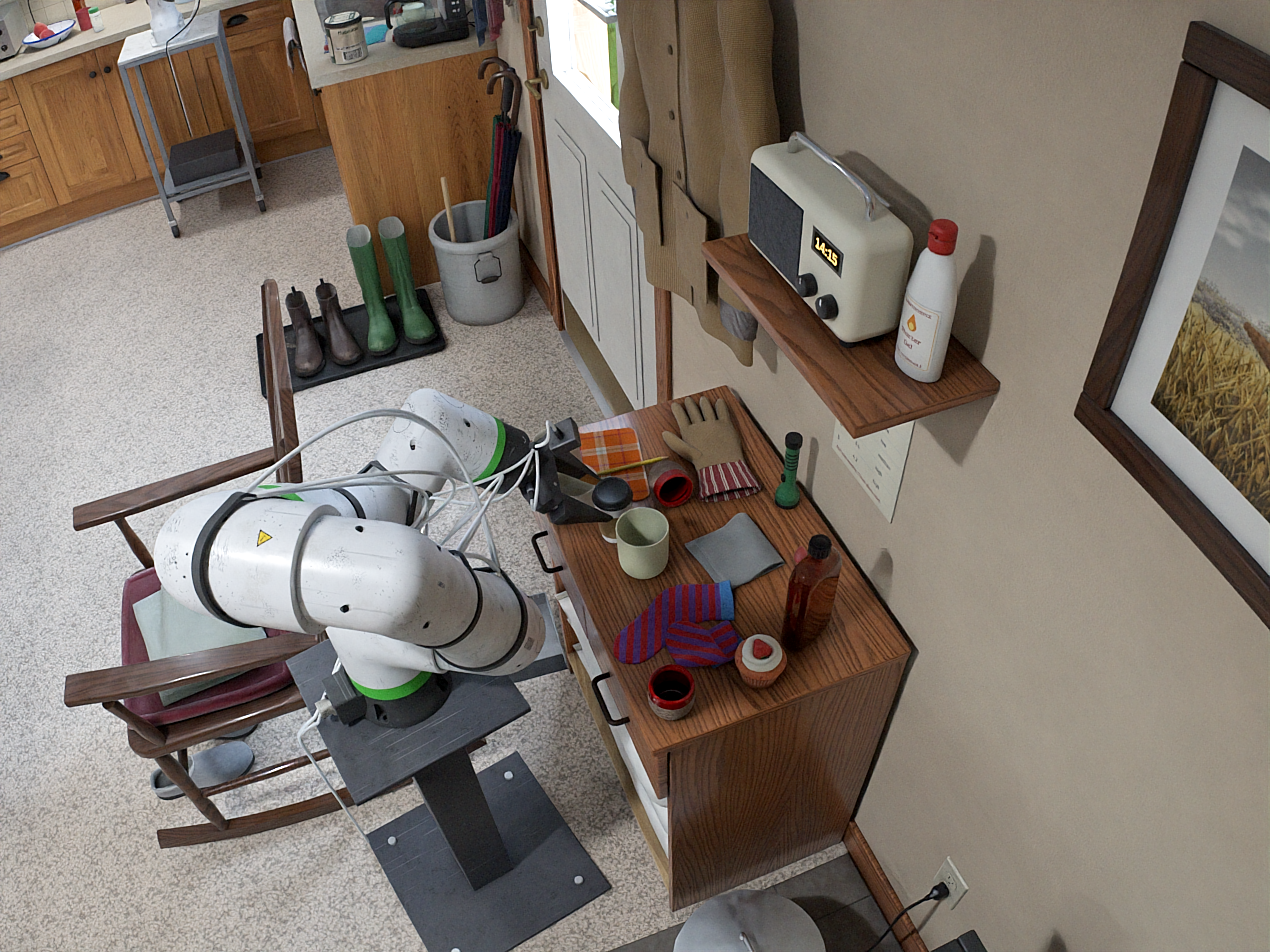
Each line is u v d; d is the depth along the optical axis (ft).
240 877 6.244
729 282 3.904
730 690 4.433
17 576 8.310
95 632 7.830
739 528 5.062
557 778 6.838
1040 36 2.571
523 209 10.900
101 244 12.924
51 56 11.332
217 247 12.516
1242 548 2.362
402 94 9.691
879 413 3.255
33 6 12.239
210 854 6.363
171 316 11.350
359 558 2.625
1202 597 2.620
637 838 6.481
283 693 5.750
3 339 11.313
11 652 7.653
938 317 3.143
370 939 5.947
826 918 5.957
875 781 5.630
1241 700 2.529
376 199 10.434
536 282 11.168
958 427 3.738
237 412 9.921
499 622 3.466
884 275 3.254
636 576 4.868
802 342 3.549
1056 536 3.297
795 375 5.120
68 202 13.239
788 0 3.908
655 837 6.177
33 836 6.366
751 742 4.584
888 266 3.231
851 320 3.363
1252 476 2.274
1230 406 2.292
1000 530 3.647
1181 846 2.931
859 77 3.609
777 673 4.318
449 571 2.849
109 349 10.931
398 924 6.031
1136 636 2.979
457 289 10.468
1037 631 3.569
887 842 5.696
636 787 6.216
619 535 4.877
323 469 9.236
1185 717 2.806
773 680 4.383
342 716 4.302
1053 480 3.228
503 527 8.620
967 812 4.535
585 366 10.192
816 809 5.669
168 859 6.314
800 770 5.099
